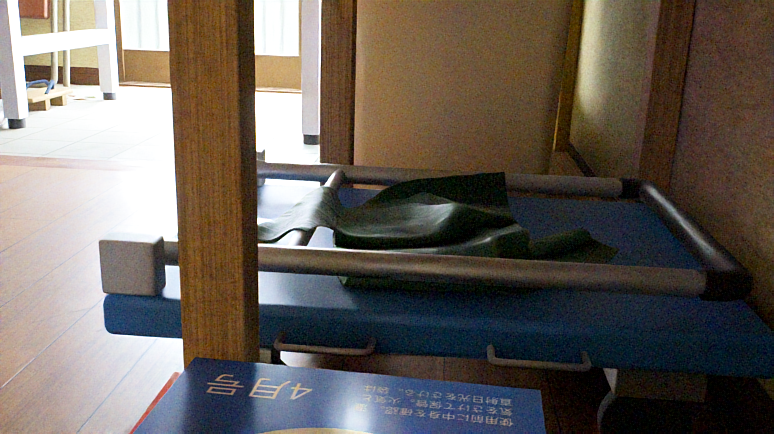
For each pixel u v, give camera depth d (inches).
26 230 46.50
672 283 23.02
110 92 98.26
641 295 24.94
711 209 31.58
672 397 23.51
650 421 24.53
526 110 42.15
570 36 65.14
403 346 23.06
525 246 26.72
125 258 23.20
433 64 41.80
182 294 18.42
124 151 69.76
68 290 37.80
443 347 22.96
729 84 30.33
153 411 16.11
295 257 23.86
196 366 18.05
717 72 31.75
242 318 18.47
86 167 62.42
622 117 48.22
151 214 50.49
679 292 23.10
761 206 26.69
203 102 17.05
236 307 18.39
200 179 17.56
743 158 28.52
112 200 53.38
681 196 35.59
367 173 35.08
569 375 31.04
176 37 16.70
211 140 17.28
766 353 22.14
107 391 28.68
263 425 15.73
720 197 30.64
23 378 29.40
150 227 47.83
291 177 35.45
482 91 42.03
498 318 22.85
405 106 42.66
